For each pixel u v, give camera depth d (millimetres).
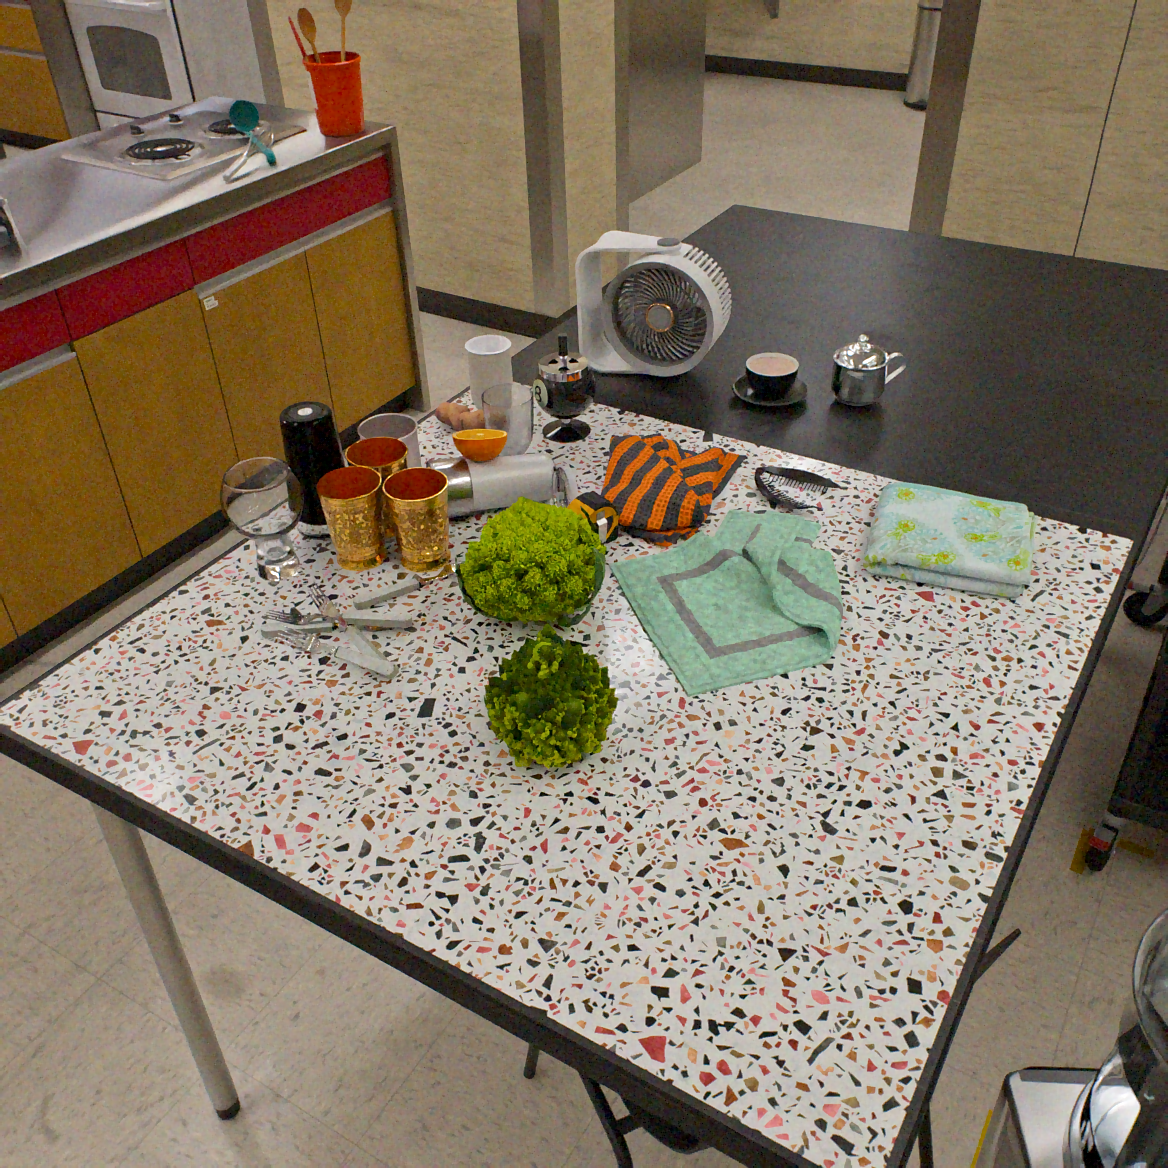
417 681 1377
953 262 2400
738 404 1925
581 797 1219
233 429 3149
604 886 1124
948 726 1291
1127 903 2181
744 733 1290
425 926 1092
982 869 1129
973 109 3099
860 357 1849
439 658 1410
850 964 1047
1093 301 2218
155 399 2893
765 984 1032
